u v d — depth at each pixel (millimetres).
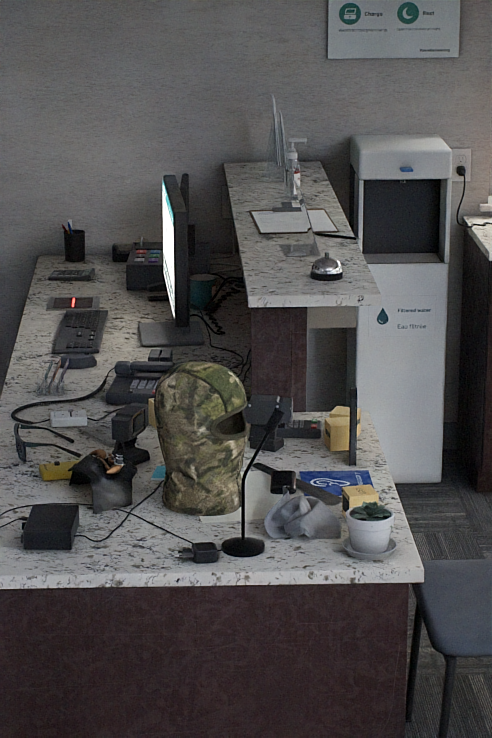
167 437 3966
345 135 6241
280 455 4357
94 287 5905
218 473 3962
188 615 3720
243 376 4966
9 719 3783
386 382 6130
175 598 3709
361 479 4194
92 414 4666
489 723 4609
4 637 3727
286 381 4646
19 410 4689
